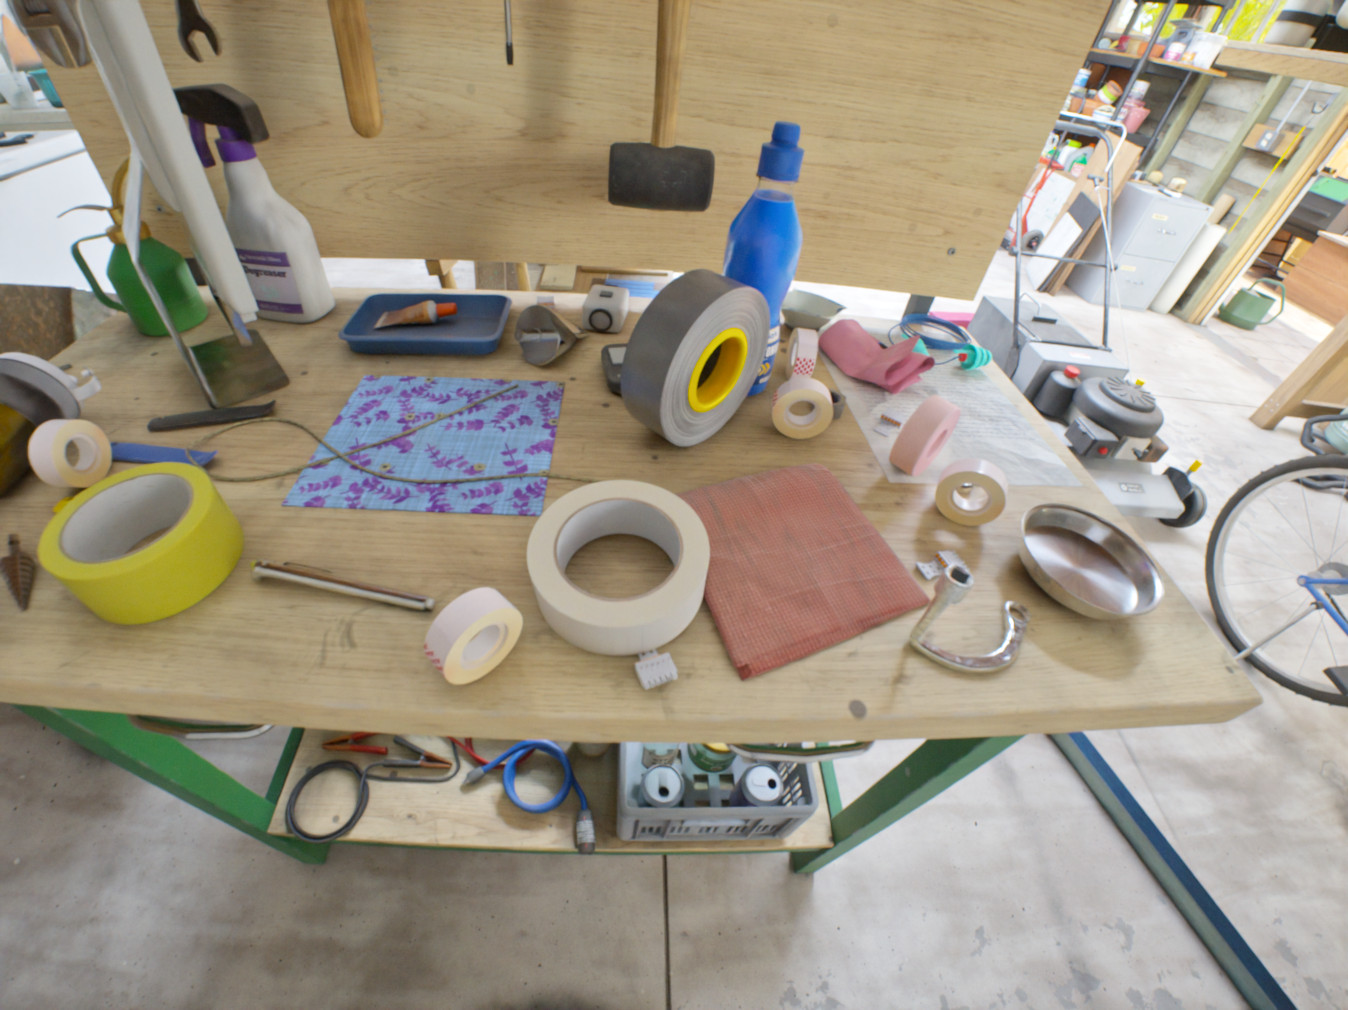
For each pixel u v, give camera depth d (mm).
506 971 867
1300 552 1797
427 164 552
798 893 987
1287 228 4379
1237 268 3073
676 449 471
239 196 493
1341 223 3957
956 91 507
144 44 291
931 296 672
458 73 493
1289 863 1044
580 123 531
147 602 302
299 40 464
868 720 313
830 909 970
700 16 466
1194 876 981
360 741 891
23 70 1612
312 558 360
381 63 483
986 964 911
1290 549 1804
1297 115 2706
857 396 557
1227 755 1223
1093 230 3071
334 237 602
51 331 702
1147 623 375
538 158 554
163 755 580
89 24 283
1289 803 1140
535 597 354
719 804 861
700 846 825
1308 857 1053
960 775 588
